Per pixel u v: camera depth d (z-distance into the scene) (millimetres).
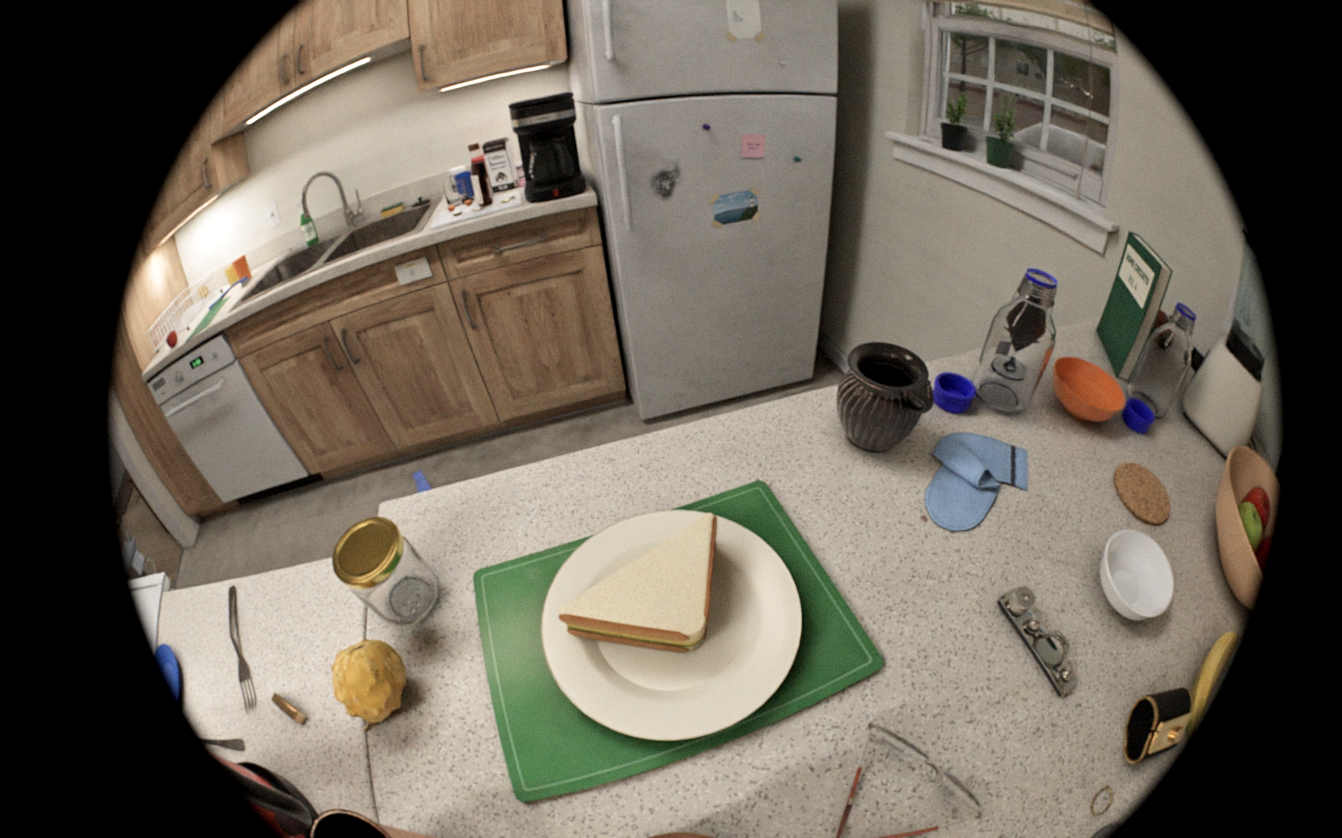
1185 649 254
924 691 303
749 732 291
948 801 234
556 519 447
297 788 215
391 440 1676
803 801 253
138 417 1004
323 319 1275
